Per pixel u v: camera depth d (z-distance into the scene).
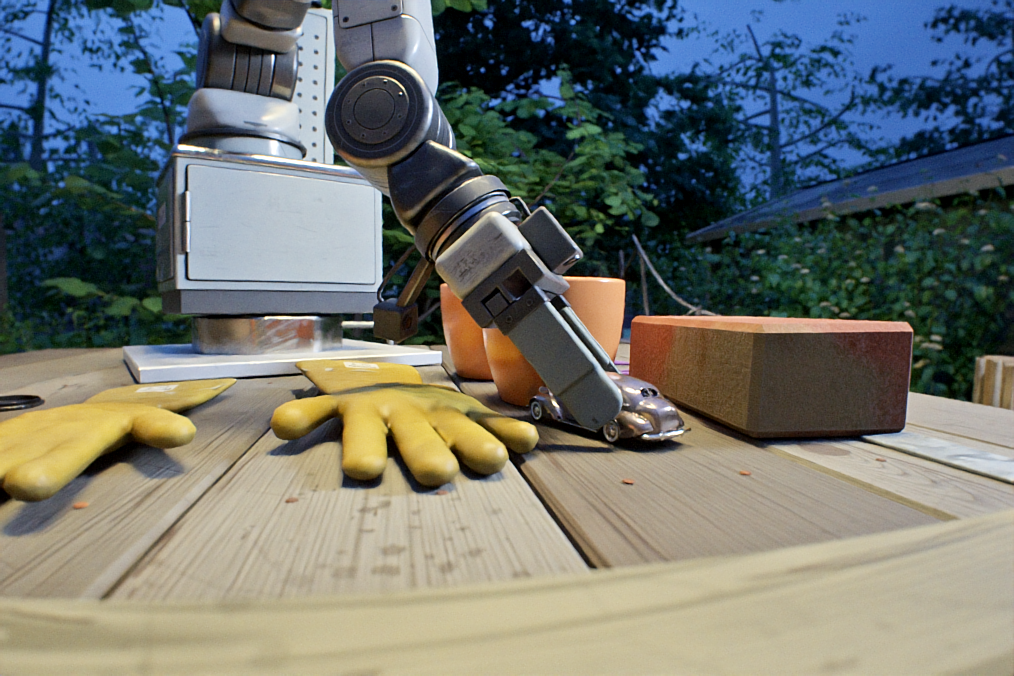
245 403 0.444
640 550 0.181
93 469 0.254
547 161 3.608
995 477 0.240
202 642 0.087
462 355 0.584
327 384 0.445
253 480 0.247
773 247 4.623
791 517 0.207
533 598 0.105
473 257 0.315
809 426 0.324
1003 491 0.224
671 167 10.067
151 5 2.069
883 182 5.699
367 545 0.182
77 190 2.405
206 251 0.615
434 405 0.322
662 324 0.464
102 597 0.146
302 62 0.850
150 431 0.250
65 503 0.207
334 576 0.160
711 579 0.112
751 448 0.312
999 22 12.357
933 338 3.085
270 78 0.688
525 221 0.340
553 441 0.328
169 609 0.096
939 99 14.440
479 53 7.009
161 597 0.142
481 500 0.227
